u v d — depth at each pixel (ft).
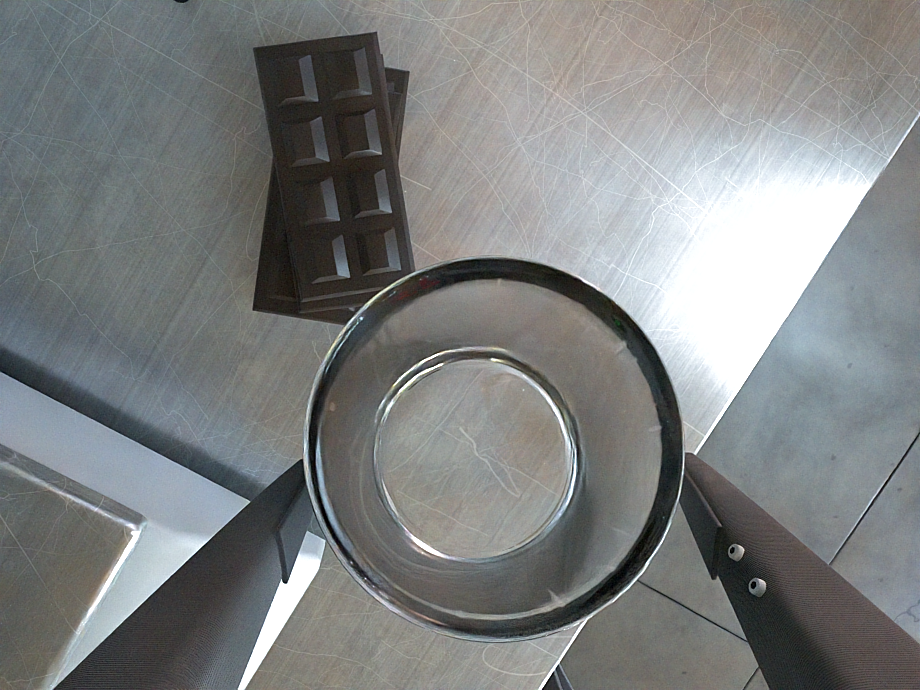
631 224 1.273
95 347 1.202
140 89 1.145
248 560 0.361
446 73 1.195
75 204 1.162
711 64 1.243
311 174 1.090
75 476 0.985
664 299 1.303
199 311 1.212
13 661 0.907
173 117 1.157
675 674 4.815
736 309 1.322
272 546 0.387
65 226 1.166
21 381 1.197
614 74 1.227
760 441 4.607
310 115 1.076
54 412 1.115
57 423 1.089
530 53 1.205
